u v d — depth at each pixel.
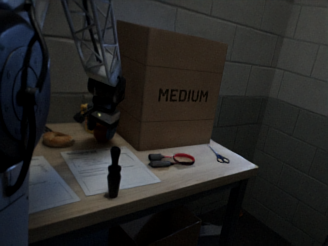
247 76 1.803
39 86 0.257
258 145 2.185
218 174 0.992
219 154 1.150
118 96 0.909
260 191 2.236
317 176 1.870
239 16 1.556
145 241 1.428
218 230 1.818
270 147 2.107
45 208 0.648
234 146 2.009
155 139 1.056
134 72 0.973
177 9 1.287
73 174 0.801
